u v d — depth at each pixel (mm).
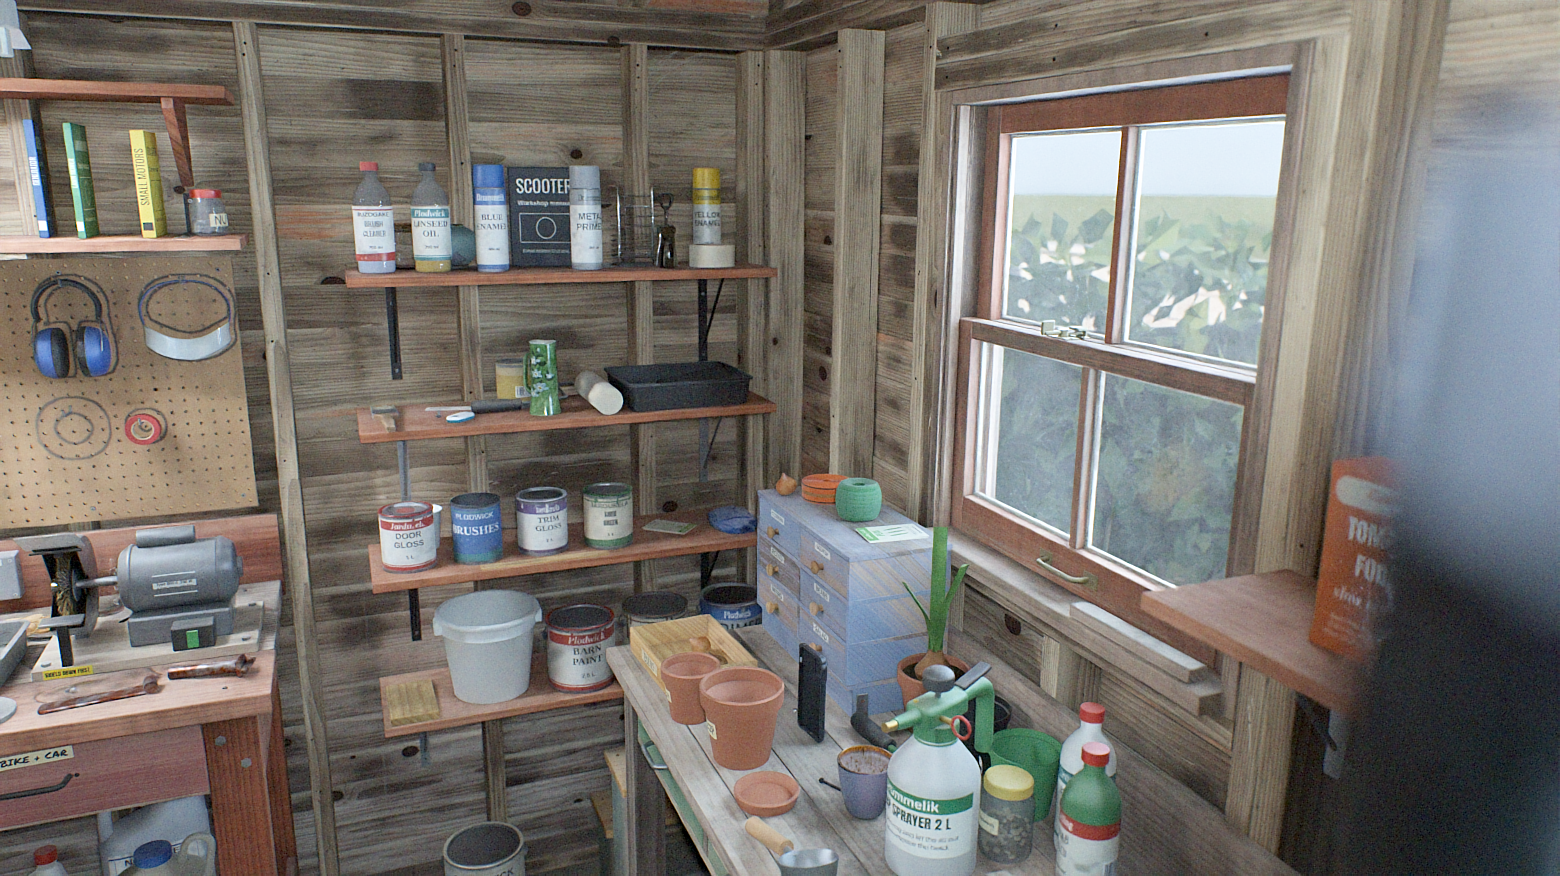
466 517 2312
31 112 2059
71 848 2454
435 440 2561
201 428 2256
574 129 2523
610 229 2610
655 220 2645
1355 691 95
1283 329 1214
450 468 2588
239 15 2142
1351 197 1119
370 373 2473
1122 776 1502
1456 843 76
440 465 2578
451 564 2341
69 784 1800
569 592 2772
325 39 2289
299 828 2647
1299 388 1200
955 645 1901
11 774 1763
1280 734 1263
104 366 2109
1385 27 1070
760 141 2605
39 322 2107
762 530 2174
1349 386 1161
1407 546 83
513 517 2676
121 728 1780
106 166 2192
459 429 2217
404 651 2644
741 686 1773
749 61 2551
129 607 1979
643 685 1984
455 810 2787
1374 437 1193
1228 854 1325
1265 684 1281
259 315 2361
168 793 1863
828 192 2515
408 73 2368
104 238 1985
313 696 2493
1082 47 1495
